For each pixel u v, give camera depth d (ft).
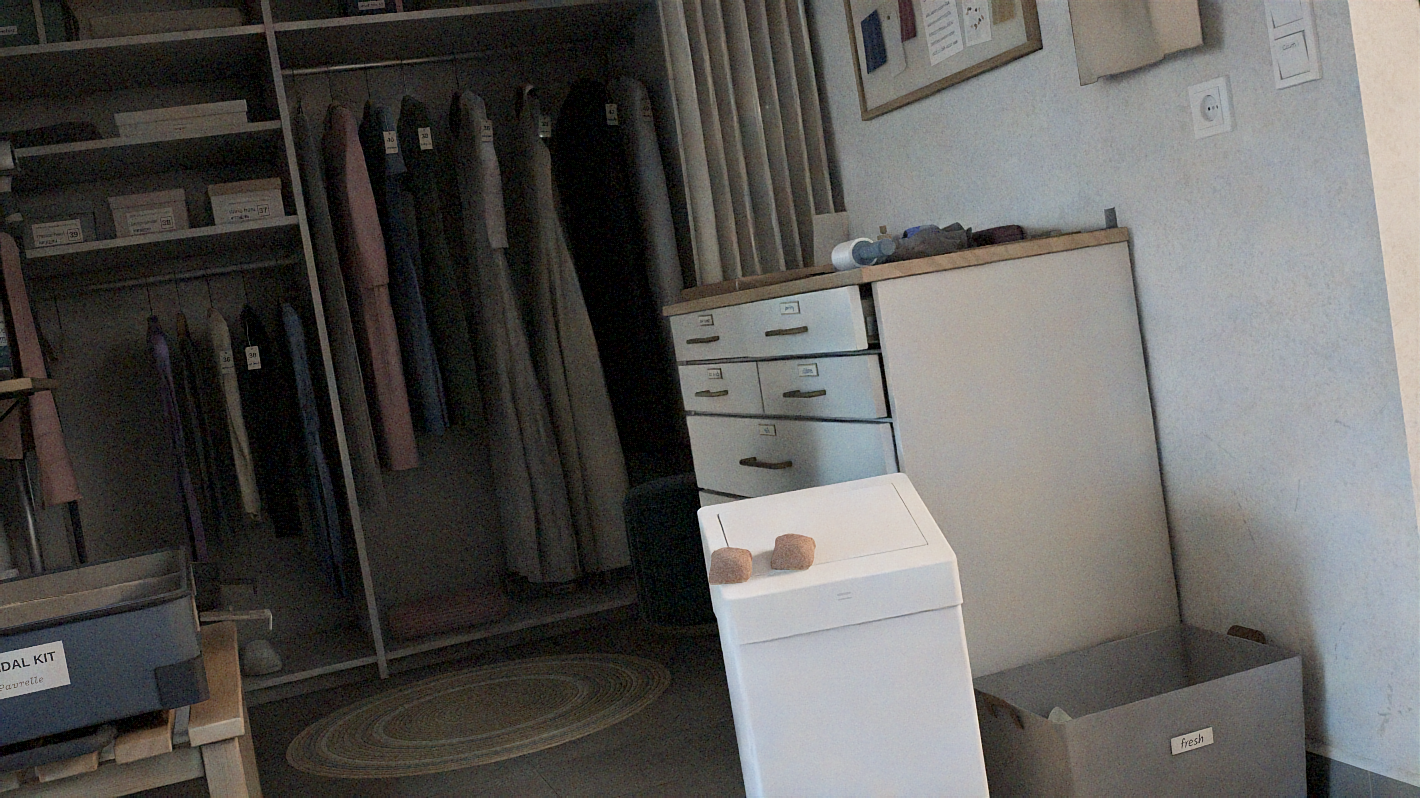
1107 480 7.558
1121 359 7.582
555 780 9.177
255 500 12.876
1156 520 7.665
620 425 14.830
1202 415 7.317
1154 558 7.663
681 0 10.332
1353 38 5.951
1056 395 7.447
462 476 15.116
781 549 5.686
